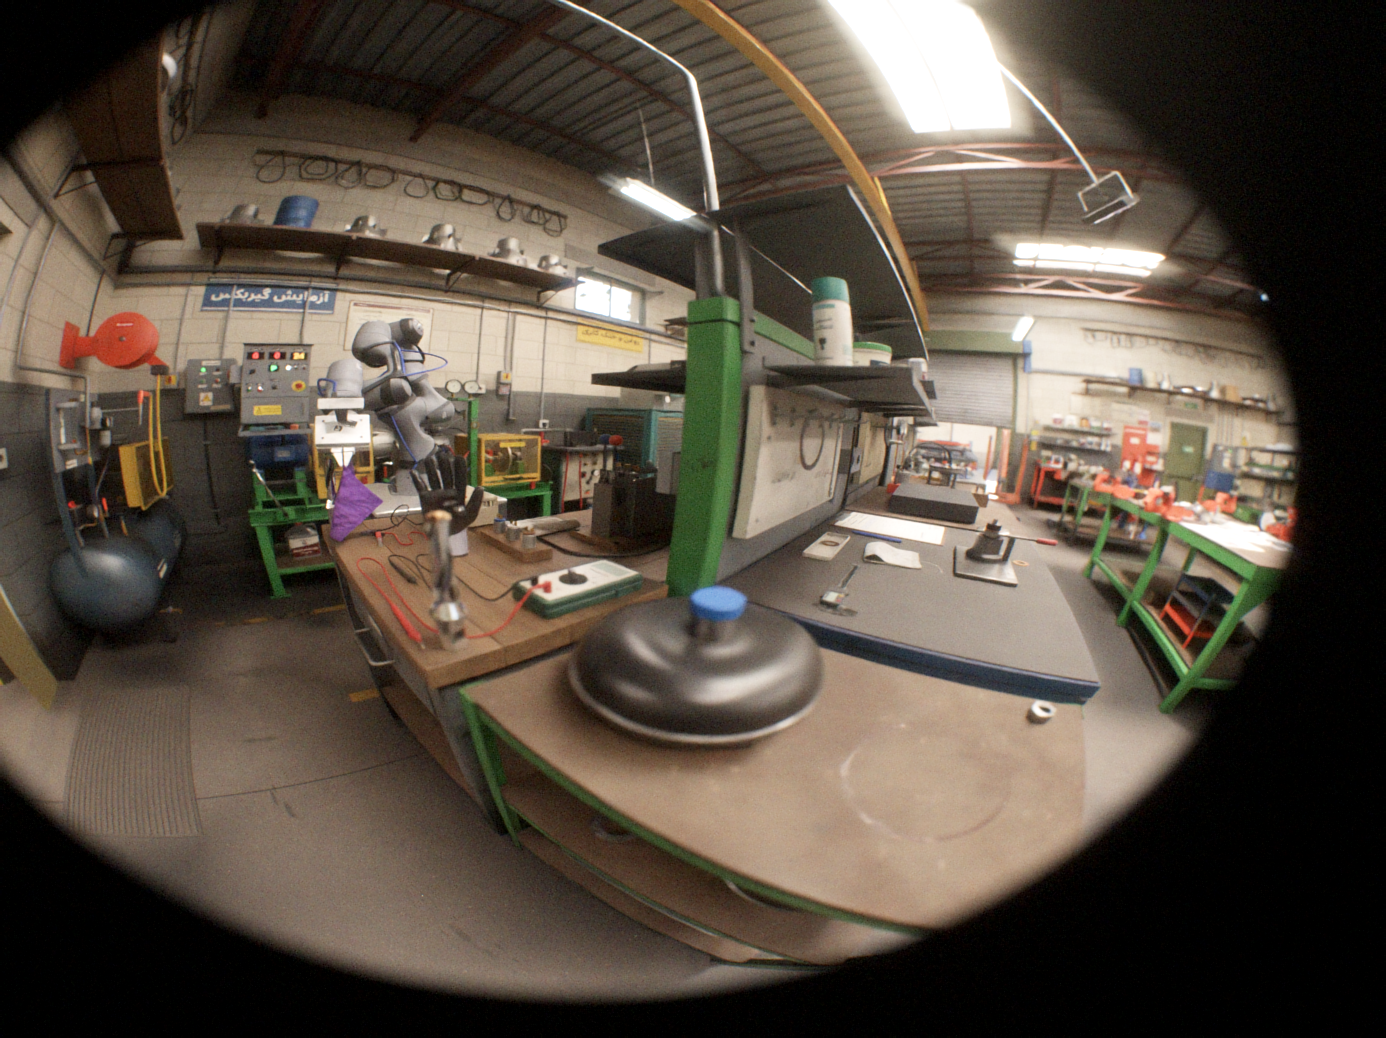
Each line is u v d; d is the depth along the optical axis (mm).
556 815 342
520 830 469
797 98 914
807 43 739
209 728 635
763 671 263
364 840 400
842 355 485
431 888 279
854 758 206
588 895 302
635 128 2247
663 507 1093
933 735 204
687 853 133
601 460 3160
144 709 570
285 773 569
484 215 2658
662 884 190
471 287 2787
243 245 1544
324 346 2213
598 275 3604
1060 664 214
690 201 3616
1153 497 745
